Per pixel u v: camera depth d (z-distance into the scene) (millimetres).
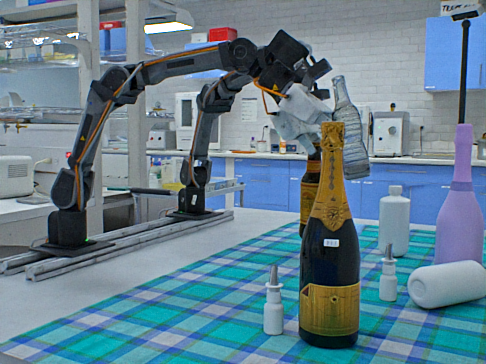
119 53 2853
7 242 1992
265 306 760
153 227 1490
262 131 5594
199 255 1233
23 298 917
